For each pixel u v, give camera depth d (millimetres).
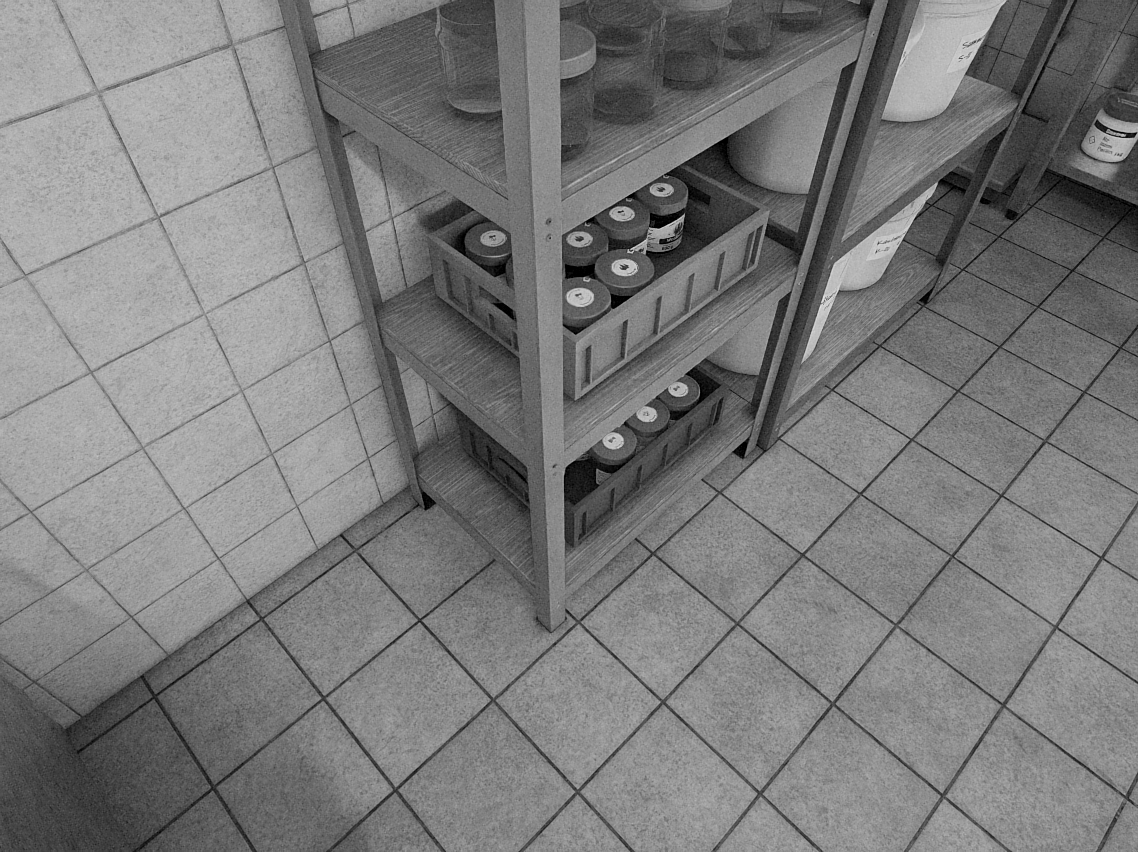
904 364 1799
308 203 1038
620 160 756
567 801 1200
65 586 1106
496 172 735
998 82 2532
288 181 998
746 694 1307
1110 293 1960
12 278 830
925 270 1859
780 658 1348
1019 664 1342
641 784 1216
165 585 1246
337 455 1367
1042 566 1464
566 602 1414
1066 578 1448
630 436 1362
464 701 1298
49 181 803
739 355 1600
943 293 1958
